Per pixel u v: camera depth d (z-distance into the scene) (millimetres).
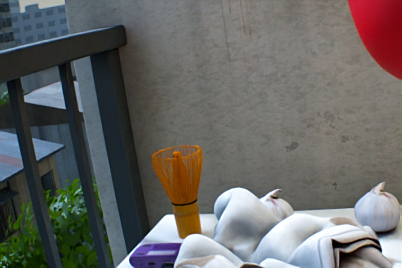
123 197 822
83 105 856
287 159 785
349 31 718
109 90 785
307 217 528
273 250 495
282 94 765
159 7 783
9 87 585
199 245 497
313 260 422
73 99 695
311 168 779
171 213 858
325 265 412
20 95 590
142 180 858
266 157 793
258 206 540
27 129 599
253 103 779
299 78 753
